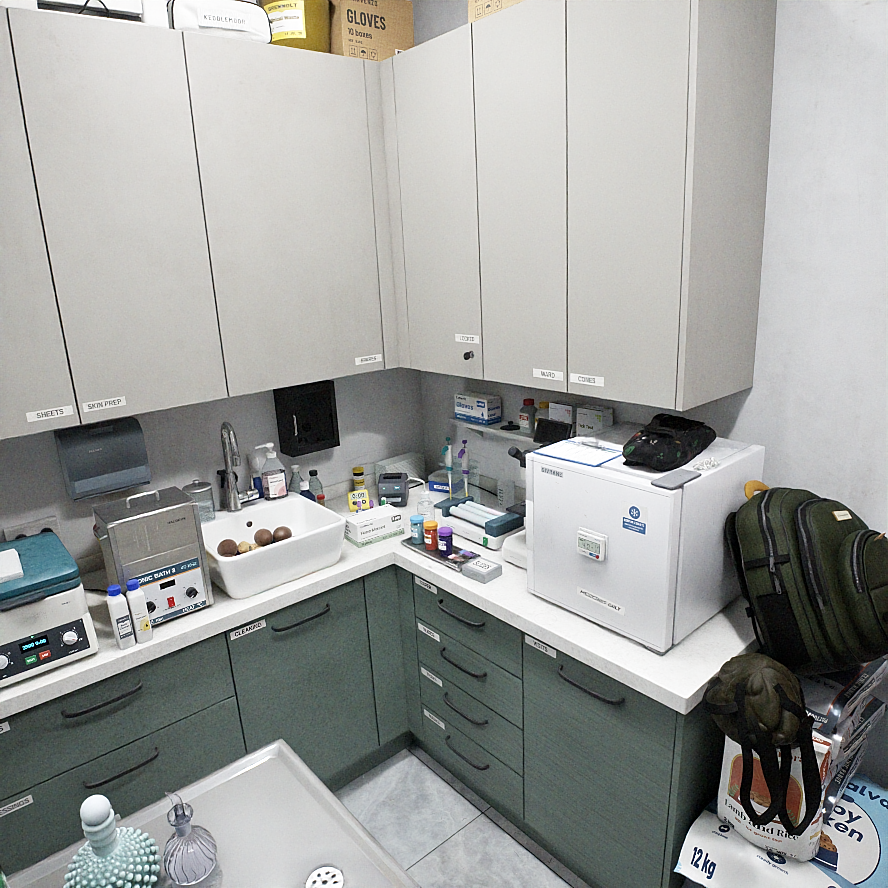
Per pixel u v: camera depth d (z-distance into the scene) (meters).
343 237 2.134
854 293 1.537
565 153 1.639
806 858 1.374
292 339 2.084
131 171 1.688
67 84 1.554
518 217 1.802
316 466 2.644
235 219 1.892
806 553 1.409
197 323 1.878
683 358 1.518
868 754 1.741
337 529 2.057
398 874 0.926
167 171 1.746
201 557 1.826
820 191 1.543
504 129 1.770
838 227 1.531
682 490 1.464
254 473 2.372
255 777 1.134
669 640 1.545
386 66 2.077
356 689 2.222
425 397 2.915
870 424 1.573
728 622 1.673
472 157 1.882
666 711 1.473
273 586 1.973
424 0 2.389
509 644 1.856
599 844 1.747
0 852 1.554
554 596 1.777
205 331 1.897
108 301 1.712
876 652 1.392
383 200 2.206
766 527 1.475
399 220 2.198
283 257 2.012
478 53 1.778
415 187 2.100
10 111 1.489
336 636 2.124
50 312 1.628
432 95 1.949
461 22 2.278
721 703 1.337
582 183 1.621
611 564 1.599
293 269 2.041
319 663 2.099
